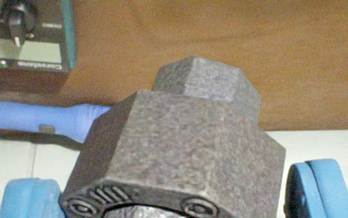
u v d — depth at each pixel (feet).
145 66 1.778
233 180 0.390
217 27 1.616
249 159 0.409
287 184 0.452
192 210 0.390
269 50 1.710
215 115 0.403
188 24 1.604
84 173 0.416
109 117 0.440
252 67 1.785
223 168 0.386
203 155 0.384
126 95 1.922
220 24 1.604
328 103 1.972
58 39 1.511
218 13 1.564
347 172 2.062
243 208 0.390
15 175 2.088
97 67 1.781
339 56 1.737
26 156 2.125
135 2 1.524
